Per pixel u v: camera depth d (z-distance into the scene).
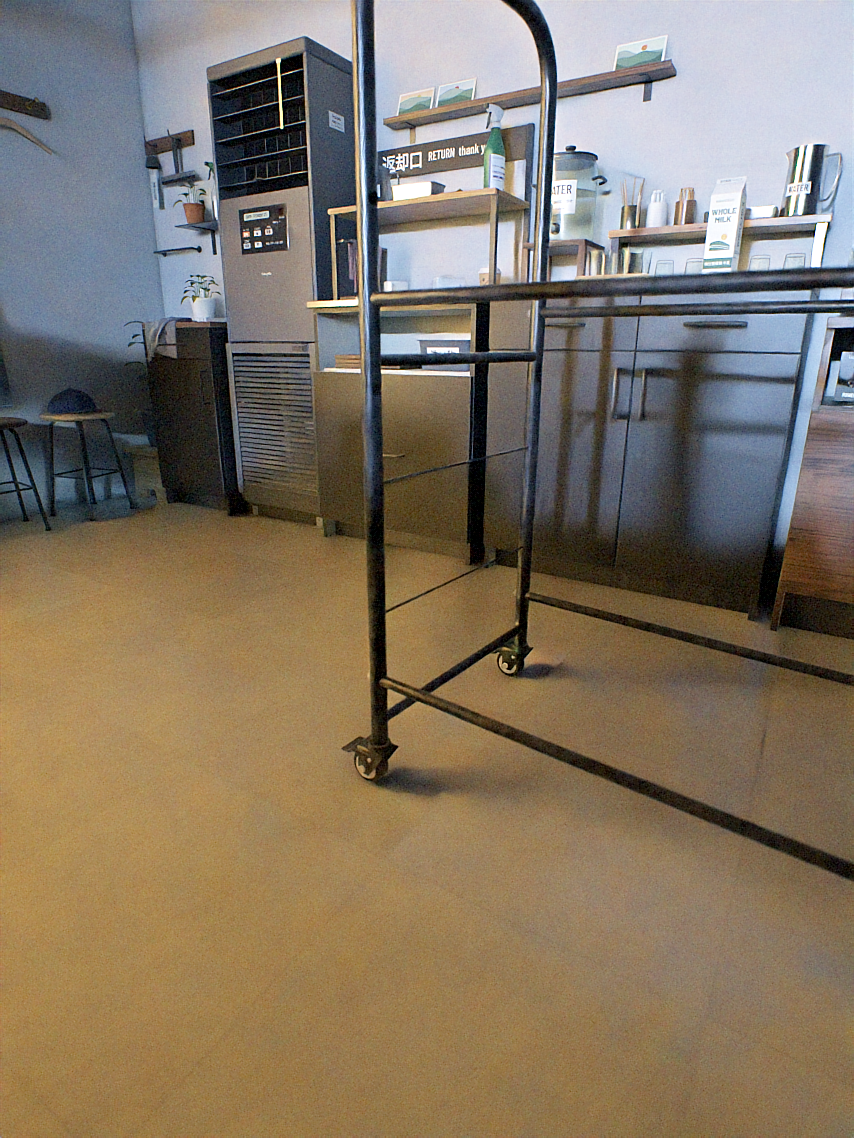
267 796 1.085
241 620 1.775
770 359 1.570
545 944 0.817
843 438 1.501
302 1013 0.730
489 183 2.038
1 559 2.267
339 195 2.359
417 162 2.308
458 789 1.105
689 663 1.544
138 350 3.157
